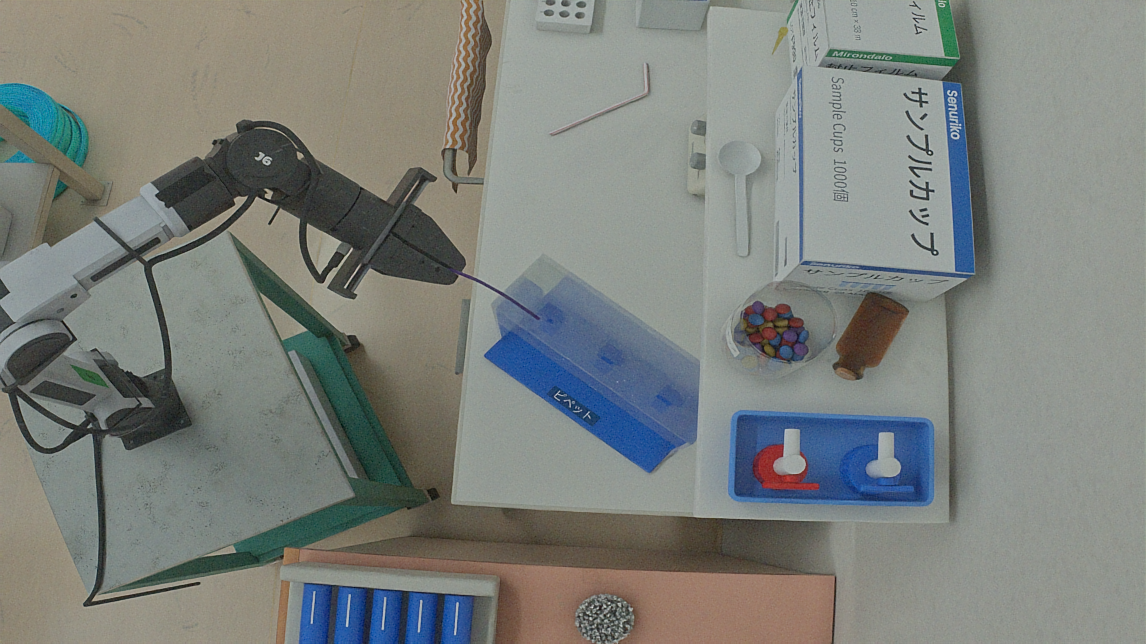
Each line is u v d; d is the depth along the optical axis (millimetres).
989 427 717
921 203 724
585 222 1188
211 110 2091
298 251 1999
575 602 1047
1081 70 599
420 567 1053
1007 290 706
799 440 720
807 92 749
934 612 776
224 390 1095
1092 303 578
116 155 2053
